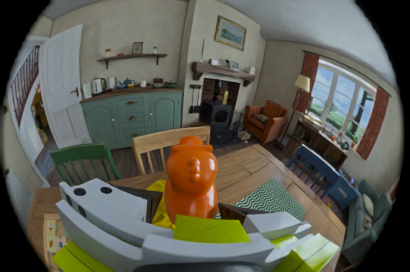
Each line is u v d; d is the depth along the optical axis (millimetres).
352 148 840
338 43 470
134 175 1219
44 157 717
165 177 447
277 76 2149
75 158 314
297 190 427
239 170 534
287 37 1415
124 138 1399
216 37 1304
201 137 603
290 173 533
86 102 884
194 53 1350
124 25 878
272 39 1864
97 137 1168
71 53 562
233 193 420
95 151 355
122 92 1118
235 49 1559
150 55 1259
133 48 1088
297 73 1685
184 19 1214
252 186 455
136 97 1225
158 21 1080
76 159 319
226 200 391
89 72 973
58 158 244
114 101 1097
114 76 1244
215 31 1259
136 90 1207
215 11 1047
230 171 524
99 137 1181
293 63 1683
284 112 2056
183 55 1463
